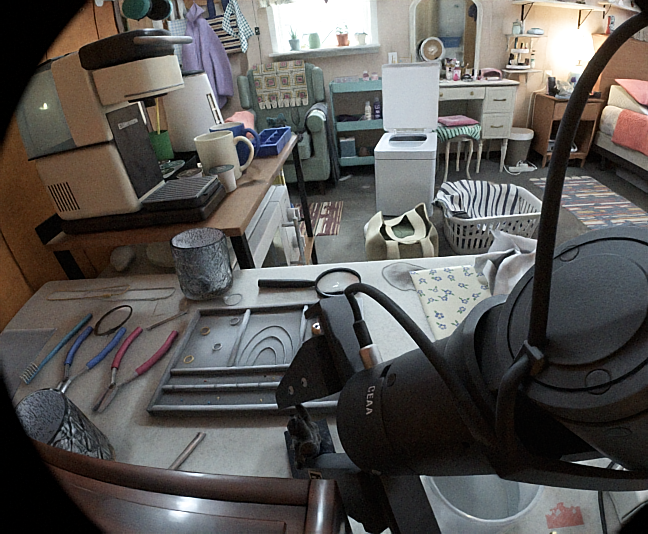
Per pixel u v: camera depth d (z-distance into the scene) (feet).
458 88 7.889
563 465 0.272
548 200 0.274
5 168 1.443
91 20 2.004
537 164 9.659
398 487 0.540
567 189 7.995
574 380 0.242
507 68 8.811
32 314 1.460
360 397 0.506
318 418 0.976
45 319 1.424
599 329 0.247
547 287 0.278
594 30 8.085
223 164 2.132
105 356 1.211
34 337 1.309
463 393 0.317
